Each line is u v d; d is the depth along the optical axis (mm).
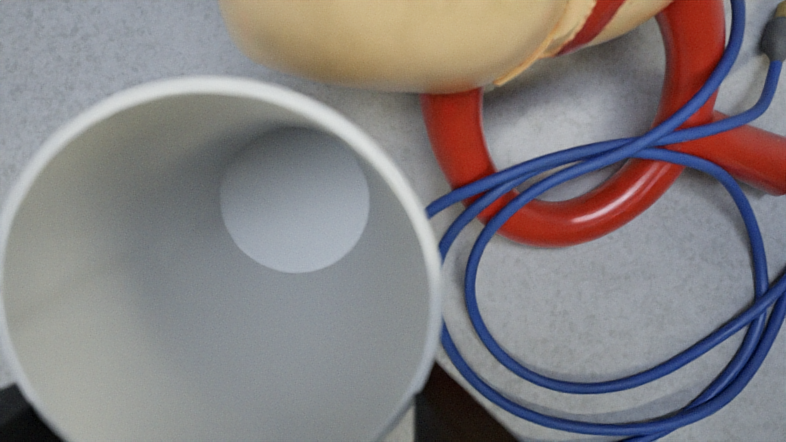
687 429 246
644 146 209
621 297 251
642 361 249
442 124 207
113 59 261
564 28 177
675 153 220
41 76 260
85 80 260
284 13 150
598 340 249
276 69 181
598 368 248
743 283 253
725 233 255
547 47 180
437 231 254
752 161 230
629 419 246
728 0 267
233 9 154
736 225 255
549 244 238
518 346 249
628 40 264
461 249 253
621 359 249
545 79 262
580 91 262
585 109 261
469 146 211
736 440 245
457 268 252
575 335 249
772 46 252
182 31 263
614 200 234
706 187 257
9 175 255
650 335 250
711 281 253
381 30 153
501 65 173
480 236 228
